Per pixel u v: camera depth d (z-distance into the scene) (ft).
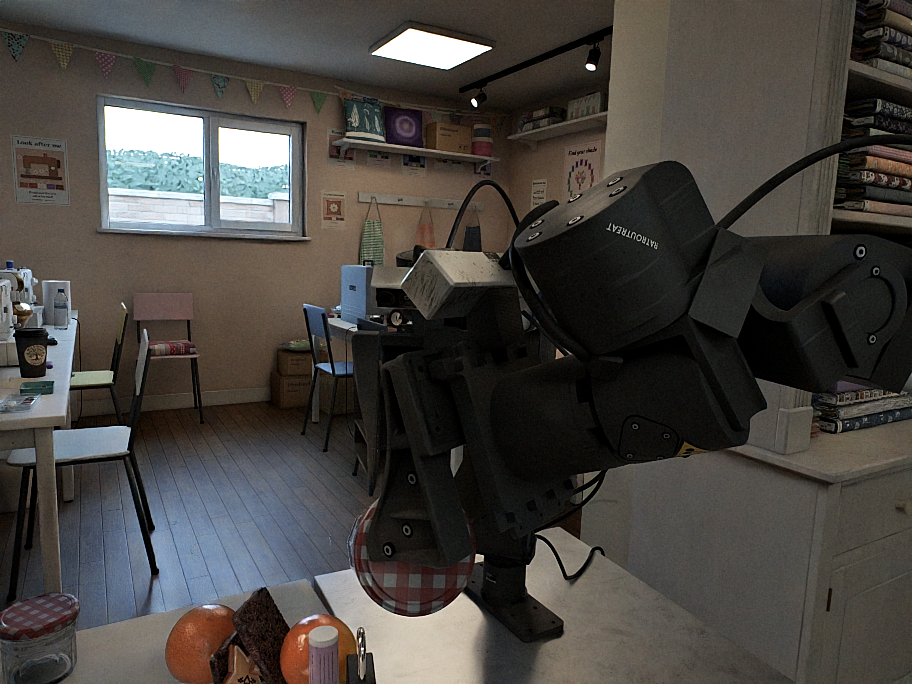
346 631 2.053
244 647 2.051
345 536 8.630
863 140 1.225
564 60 13.870
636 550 5.667
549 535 3.776
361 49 13.594
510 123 18.750
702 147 4.900
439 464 0.999
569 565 3.415
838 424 4.989
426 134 17.187
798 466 4.255
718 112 4.765
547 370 0.978
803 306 0.804
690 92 4.976
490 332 1.049
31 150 13.020
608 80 15.291
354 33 12.612
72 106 13.280
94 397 14.213
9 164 12.876
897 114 4.792
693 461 5.089
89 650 2.251
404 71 15.128
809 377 0.821
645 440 0.865
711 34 4.791
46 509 5.408
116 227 14.225
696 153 4.950
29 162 13.028
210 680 2.027
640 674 2.534
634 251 0.761
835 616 4.444
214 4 11.353
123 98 13.921
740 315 0.795
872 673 4.875
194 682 2.016
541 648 2.680
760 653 4.636
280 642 2.130
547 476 1.001
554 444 0.939
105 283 14.021
